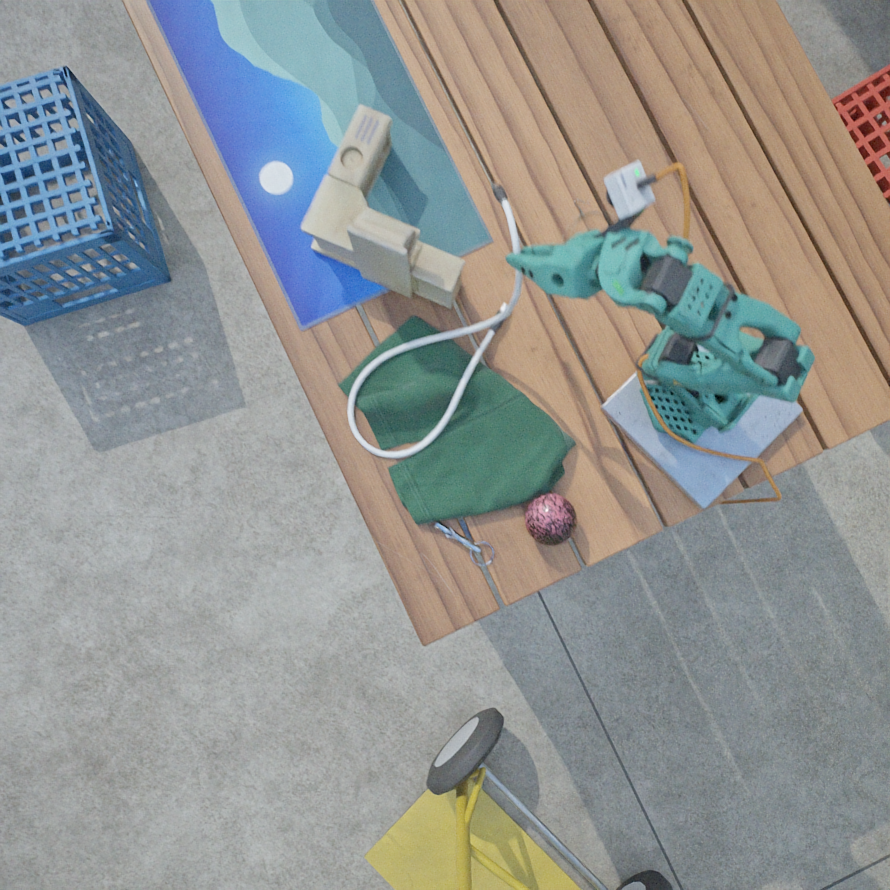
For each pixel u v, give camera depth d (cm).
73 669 165.1
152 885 161.0
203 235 173.7
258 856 161.5
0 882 161.2
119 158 164.4
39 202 143.3
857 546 167.1
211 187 95.9
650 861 161.3
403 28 97.8
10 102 176.6
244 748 163.5
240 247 95.2
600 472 92.6
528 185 95.9
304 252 95.0
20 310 163.5
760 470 92.6
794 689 164.4
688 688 164.5
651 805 162.3
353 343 94.1
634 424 91.5
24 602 166.4
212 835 161.9
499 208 95.6
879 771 162.9
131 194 163.7
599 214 95.5
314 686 164.7
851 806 162.2
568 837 161.8
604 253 68.1
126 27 178.2
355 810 162.3
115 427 169.8
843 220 95.4
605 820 162.1
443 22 97.8
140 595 166.5
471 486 91.5
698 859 161.3
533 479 89.7
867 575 166.6
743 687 164.5
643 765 163.1
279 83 97.0
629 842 161.7
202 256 173.2
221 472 168.8
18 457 169.2
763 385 70.8
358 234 79.6
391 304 94.5
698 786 162.7
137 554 167.2
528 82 97.1
